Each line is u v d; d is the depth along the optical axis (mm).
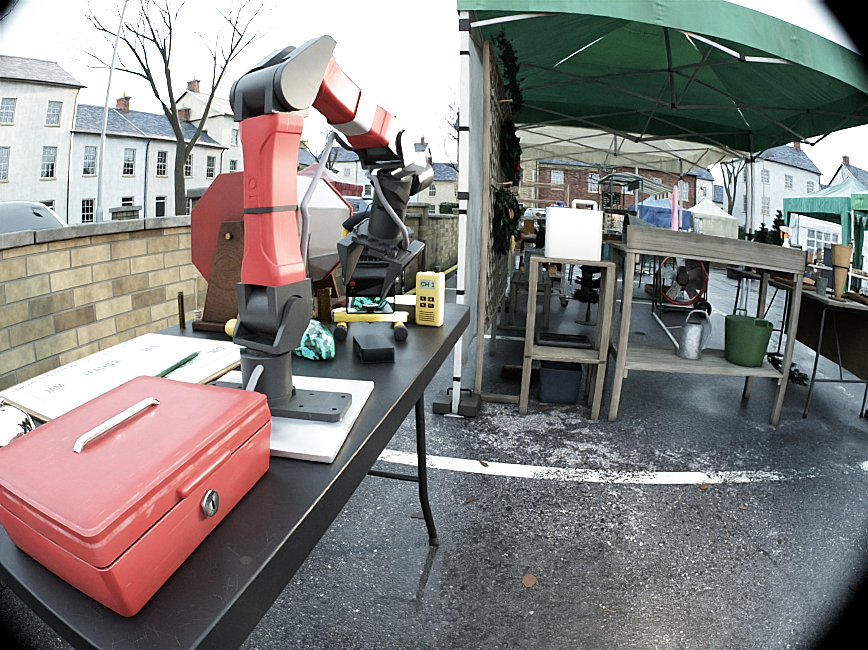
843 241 5984
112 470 254
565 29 2988
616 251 2569
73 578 213
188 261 2125
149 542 241
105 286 1598
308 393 586
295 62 462
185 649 203
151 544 243
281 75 449
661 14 1724
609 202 12354
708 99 3820
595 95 4323
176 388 409
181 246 2059
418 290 1044
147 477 258
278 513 366
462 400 2453
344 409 548
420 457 1287
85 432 298
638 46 3414
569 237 2207
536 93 4546
